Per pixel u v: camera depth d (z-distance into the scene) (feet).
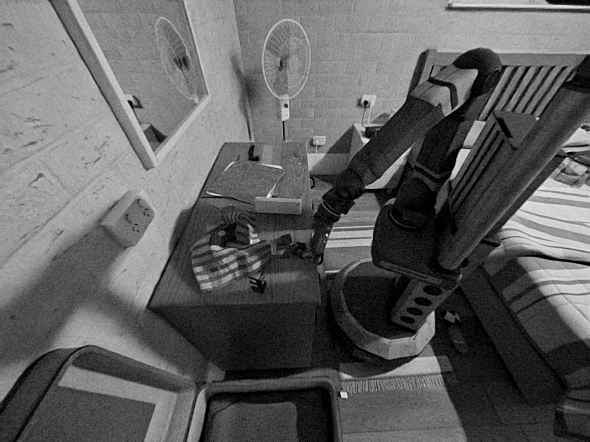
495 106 6.428
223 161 3.455
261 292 1.925
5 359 0.984
